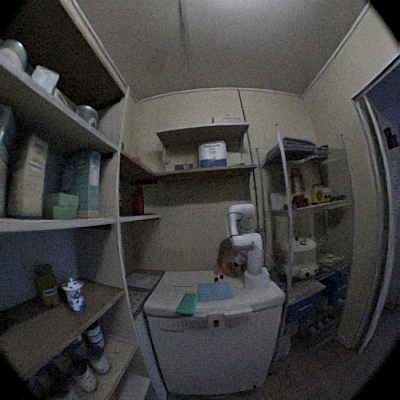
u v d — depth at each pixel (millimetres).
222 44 752
